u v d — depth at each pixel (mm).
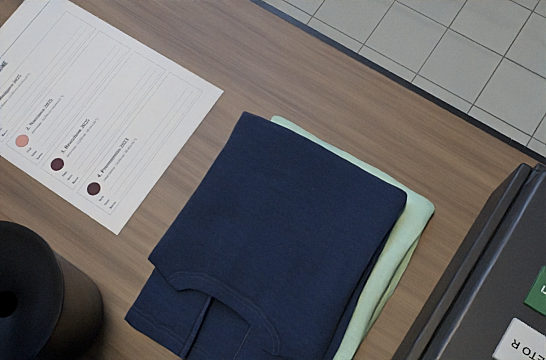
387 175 664
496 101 1680
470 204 656
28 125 720
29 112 725
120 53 743
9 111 727
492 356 464
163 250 636
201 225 643
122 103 721
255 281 626
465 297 485
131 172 692
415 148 680
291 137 656
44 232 677
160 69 732
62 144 709
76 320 554
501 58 1721
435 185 665
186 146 699
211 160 692
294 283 624
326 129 695
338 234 632
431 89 1705
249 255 633
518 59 1717
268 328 611
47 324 495
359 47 1761
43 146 710
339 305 602
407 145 682
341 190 647
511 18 1760
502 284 481
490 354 465
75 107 723
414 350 512
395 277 632
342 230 633
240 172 657
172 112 713
